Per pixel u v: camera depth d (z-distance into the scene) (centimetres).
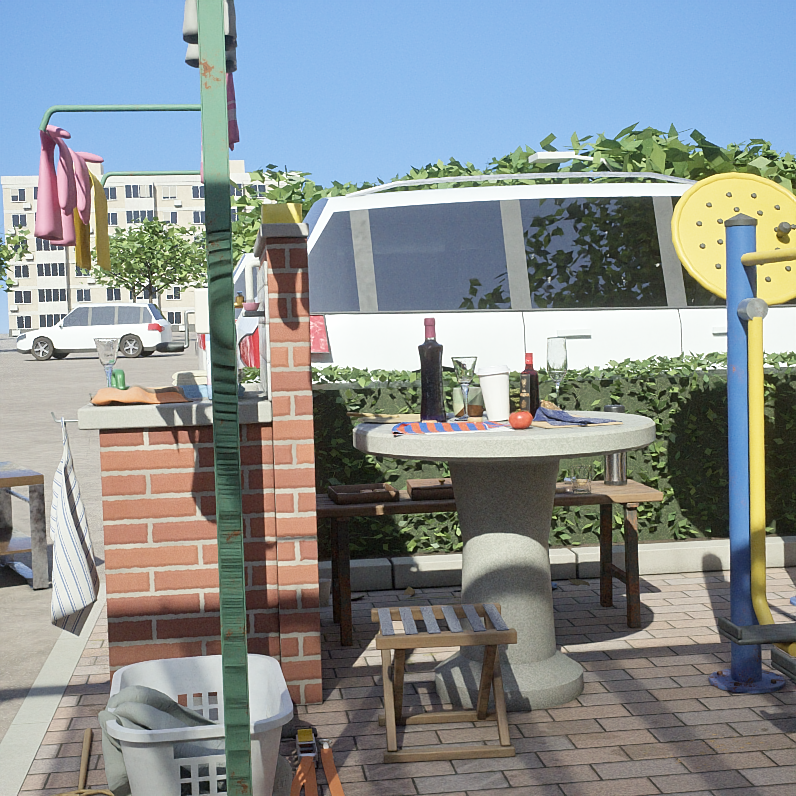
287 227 319.5
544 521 328.3
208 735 234.6
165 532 322.7
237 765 216.2
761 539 324.1
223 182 210.4
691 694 327.9
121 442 320.0
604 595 427.2
